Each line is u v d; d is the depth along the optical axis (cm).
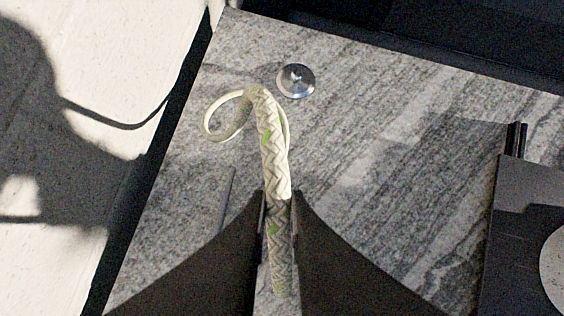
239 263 7.7
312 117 50.3
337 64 52.6
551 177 46.0
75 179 34.7
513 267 43.0
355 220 46.7
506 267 42.9
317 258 8.0
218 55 52.6
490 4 113.2
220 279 7.1
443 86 51.9
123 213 47.5
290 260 12.8
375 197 47.5
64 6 27.0
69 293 39.7
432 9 122.8
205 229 46.1
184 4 47.4
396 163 48.8
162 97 49.1
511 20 117.0
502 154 46.6
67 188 33.8
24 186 28.3
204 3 54.2
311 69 52.3
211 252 8.2
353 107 50.8
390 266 45.3
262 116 12.7
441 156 49.2
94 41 31.6
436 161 49.0
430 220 46.9
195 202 46.9
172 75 50.2
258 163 48.5
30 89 26.2
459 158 49.1
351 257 8.0
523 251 43.5
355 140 49.6
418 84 51.9
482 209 47.4
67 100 30.3
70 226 36.1
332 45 53.4
